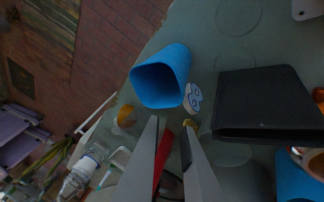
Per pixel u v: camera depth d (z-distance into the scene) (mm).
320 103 191
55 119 2576
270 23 196
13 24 1591
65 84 1899
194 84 270
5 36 1805
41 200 2077
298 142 136
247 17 201
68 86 1900
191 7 218
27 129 2869
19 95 2560
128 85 346
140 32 1188
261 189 285
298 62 209
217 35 226
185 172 93
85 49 1478
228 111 167
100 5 1174
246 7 196
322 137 127
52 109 2412
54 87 2045
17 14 1521
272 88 175
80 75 1720
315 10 171
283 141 141
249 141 152
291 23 188
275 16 190
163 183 540
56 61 1721
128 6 1106
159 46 268
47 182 4354
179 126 362
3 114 2513
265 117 145
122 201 57
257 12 194
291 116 136
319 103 192
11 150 2608
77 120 2319
